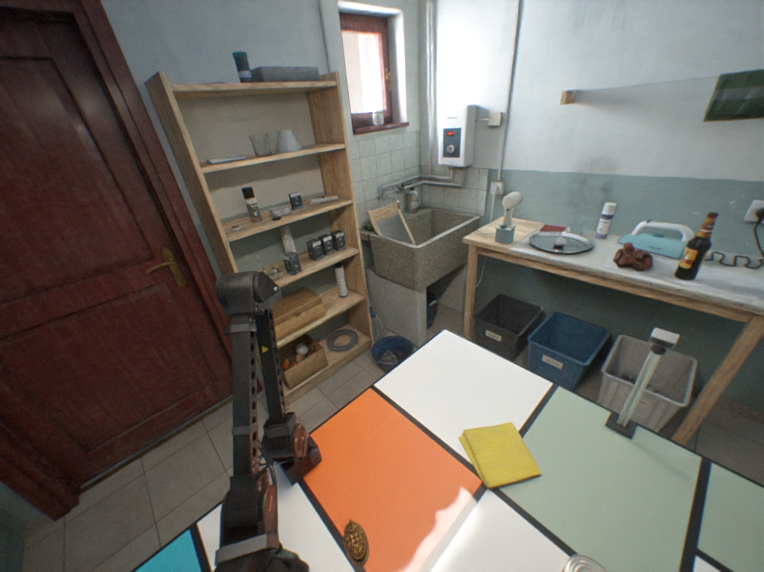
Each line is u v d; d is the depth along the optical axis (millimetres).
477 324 2121
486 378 1027
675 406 1428
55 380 1432
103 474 1692
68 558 1367
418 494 739
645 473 733
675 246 1397
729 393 1640
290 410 1942
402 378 1062
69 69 1168
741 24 1164
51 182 1229
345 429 910
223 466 1665
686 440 1456
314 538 682
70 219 1298
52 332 1372
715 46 1226
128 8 1151
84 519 1501
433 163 2409
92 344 1484
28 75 1112
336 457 838
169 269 1601
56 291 1335
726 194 1361
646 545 620
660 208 1538
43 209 1237
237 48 1417
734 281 1215
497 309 2368
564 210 1859
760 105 1123
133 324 1573
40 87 1138
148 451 1785
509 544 641
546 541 639
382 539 668
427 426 893
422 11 1998
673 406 1434
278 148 1501
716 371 1272
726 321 1531
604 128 1570
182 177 1425
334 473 801
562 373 1797
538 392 960
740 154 1288
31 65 1114
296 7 1529
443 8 1898
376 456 830
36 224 1237
